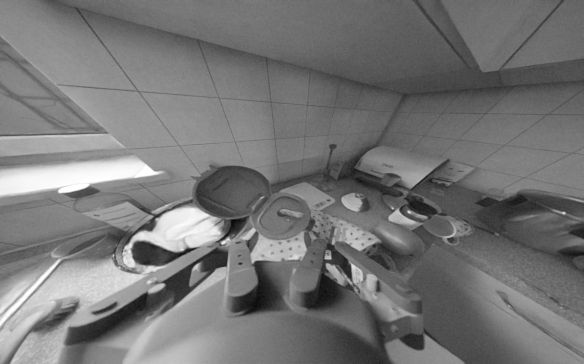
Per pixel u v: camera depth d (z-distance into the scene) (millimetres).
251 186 137
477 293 384
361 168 822
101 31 197
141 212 327
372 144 926
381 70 372
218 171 113
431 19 178
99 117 247
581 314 241
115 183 311
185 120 315
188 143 349
